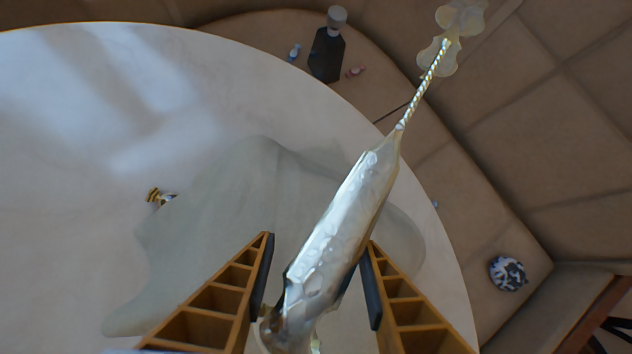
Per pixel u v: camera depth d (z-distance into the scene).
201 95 0.320
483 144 0.675
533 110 0.550
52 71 0.299
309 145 0.325
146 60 0.321
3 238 0.249
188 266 0.185
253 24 0.704
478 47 0.581
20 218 0.256
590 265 0.608
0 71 0.290
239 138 0.313
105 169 0.280
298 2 0.754
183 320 0.066
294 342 0.077
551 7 0.454
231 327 0.064
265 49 0.684
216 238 0.194
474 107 0.646
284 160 0.247
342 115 0.344
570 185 0.563
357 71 0.696
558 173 0.569
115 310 0.196
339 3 0.739
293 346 0.077
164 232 0.264
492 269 0.602
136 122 0.299
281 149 0.268
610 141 0.480
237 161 0.242
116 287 0.253
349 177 0.097
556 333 0.522
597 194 0.535
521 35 0.509
